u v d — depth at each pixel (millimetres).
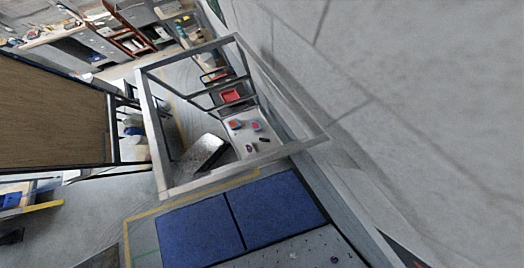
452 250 217
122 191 1977
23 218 2005
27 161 759
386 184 270
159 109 2284
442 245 230
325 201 1205
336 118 296
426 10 103
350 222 769
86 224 1858
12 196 1816
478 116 110
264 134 965
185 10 1212
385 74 155
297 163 1495
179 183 1918
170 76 2814
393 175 237
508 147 105
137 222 1786
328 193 867
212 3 744
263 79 697
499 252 153
